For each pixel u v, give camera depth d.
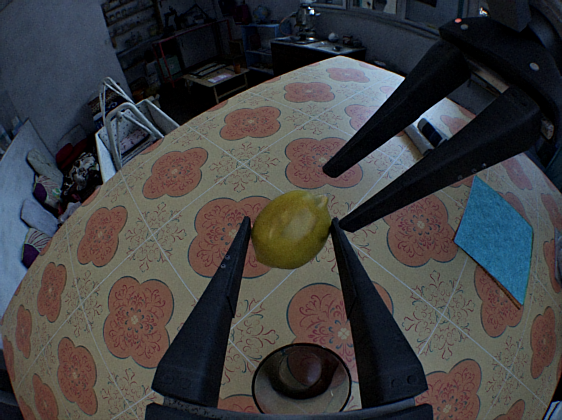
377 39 1.537
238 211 0.400
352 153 0.146
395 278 0.309
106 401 0.198
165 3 2.313
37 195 1.332
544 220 0.309
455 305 0.266
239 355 0.266
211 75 2.182
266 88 0.672
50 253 0.374
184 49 2.878
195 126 0.576
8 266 0.611
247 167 0.460
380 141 0.138
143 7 1.997
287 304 0.304
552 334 0.146
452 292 0.279
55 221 1.448
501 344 0.201
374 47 1.628
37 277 0.332
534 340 0.169
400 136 0.494
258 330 0.285
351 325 0.107
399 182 0.103
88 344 0.257
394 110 0.118
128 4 1.849
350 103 0.588
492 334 0.218
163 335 0.281
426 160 0.092
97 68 1.986
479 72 0.076
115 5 1.634
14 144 1.029
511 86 0.050
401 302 0.287
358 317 0.097
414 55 1.389
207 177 0.455
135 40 2.433
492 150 0.068
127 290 0.323
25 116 1.359
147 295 0.319
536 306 0.207
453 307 0.265
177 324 0.292
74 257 0.365
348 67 0.771
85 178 1.699
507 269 0.271
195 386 0.061
